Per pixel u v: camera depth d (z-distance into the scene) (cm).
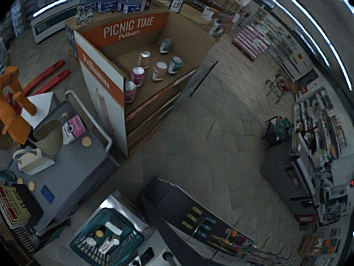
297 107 420.6
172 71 68.8
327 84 311.9
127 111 55.6
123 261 50.8
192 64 79.6
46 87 121.0
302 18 207.7
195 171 177.1
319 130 257.2
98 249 52.7
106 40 45.8
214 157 196.9
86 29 33.2
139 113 85.3
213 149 201.4
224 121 232.8
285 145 202.4
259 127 273.6
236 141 227.0
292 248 189.0
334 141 195.5
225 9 201.3
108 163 96.6
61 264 49.3
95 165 63.3
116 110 50.5
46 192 42.4
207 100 235.7
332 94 264.8
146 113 87.2
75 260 66.4
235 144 223.5
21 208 20.4
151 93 63.7
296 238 208.6
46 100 74.0
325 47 203.3
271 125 275.1
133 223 77.1
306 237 208.7
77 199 74.5
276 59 653.9
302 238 221.1
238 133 236.5
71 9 137.2
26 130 26.4
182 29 64.4
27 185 36.2
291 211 231.4
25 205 24.7
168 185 91.5
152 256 42.2
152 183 150.6
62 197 47.5
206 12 158.9
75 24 99.9
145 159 158.3
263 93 351.9
